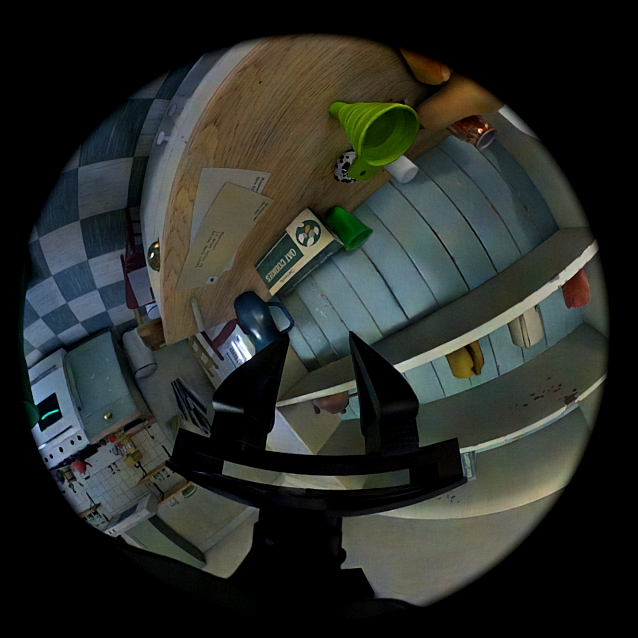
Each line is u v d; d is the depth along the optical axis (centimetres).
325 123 13.2
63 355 45.2
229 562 55.6
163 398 147.1
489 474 27.6
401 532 55.7
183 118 9.8
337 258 51.7
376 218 40.4
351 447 53.7
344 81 6.0
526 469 15.3
